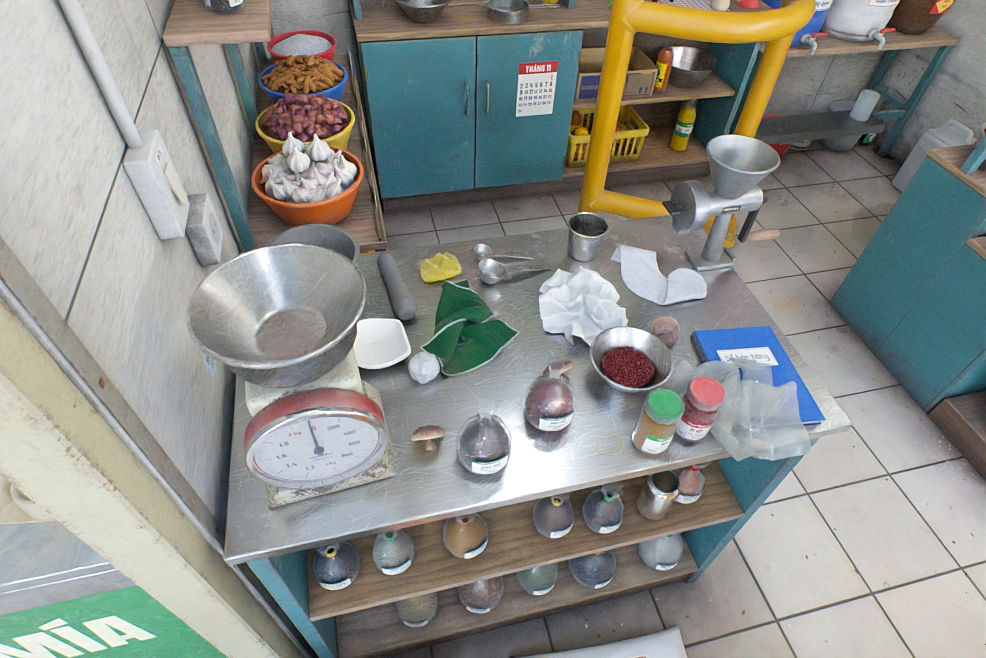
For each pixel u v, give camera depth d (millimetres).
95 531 607
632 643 1373
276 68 1593
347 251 1075
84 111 617
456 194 2655
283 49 1743
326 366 687
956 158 1791
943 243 1832
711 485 1276
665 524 1211
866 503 1749
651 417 857
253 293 723
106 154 655
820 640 1484
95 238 597
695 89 2610
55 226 524
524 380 991
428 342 1028
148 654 1053
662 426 847
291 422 684
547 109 2407
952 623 1524
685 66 2717
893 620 1524
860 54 3021
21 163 487
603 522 1160
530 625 1482
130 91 757
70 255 543
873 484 1793
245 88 1458
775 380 994
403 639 1341
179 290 825
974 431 1825
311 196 1238
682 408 836
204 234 897
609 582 1446
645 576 1459
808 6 1685
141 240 716
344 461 798
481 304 1084
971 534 1693
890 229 2010
